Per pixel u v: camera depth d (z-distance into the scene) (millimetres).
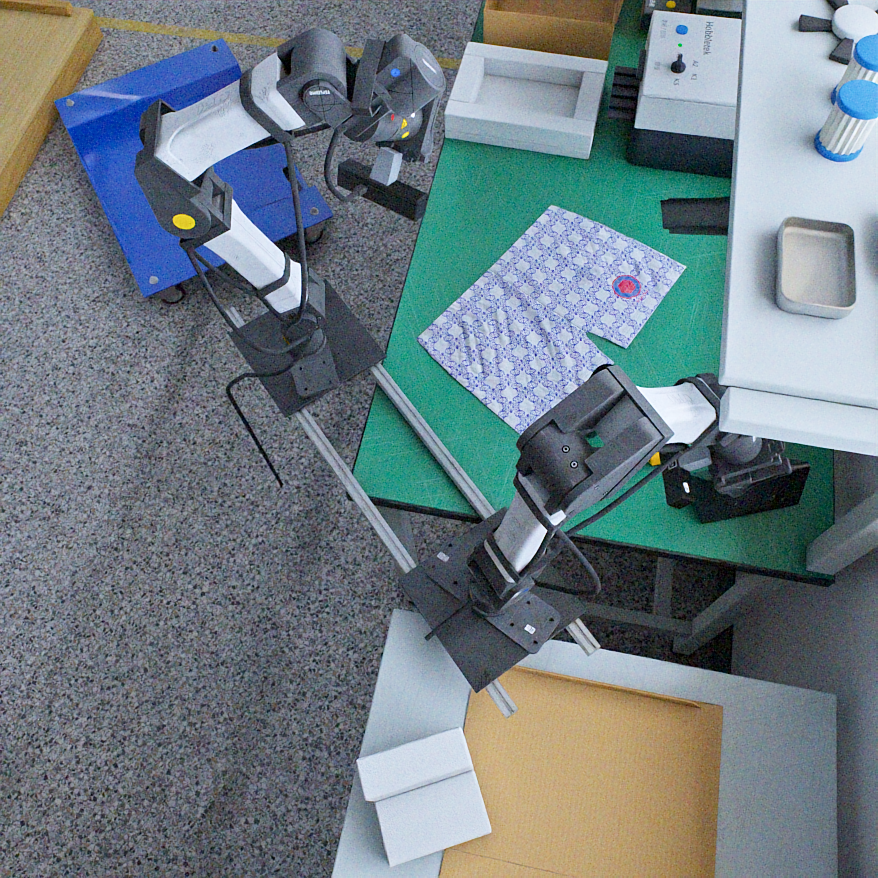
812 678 1277
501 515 1157
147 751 1807
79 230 2482
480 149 1507
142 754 1805
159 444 2148
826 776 1064
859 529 979
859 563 1177
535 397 1268
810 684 1281
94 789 1775
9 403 2217
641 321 1325
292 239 2445
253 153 2540
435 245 1410
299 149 2608
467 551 1124
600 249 1393
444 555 1122
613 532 1169
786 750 1079
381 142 980
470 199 1454
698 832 1036
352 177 989
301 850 1711
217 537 2028
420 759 963
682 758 1075
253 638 1913
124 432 2167
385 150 960
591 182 1464
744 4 1051
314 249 2425
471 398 1273
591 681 1094
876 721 1044
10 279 2406
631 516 1179
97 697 1862
